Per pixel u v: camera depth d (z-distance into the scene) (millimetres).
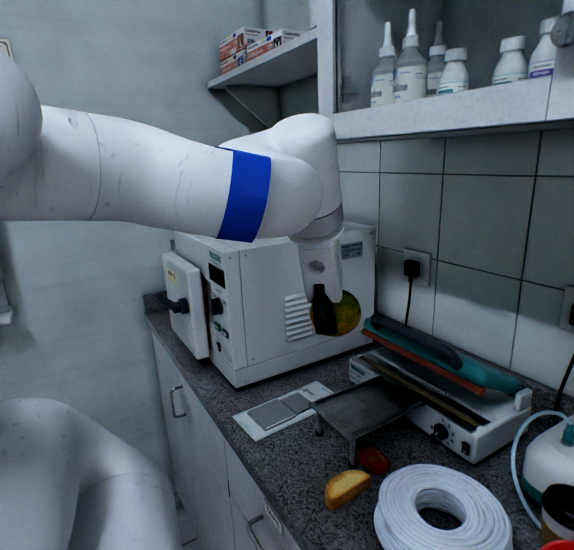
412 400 766
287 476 691
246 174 325
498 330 854
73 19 1166
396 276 1088
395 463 707
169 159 312
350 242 1004
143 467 371
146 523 315
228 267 857
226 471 933
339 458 726
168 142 315
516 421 722
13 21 1103
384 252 1111
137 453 379
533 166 734
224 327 925
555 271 734
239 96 1360
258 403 900
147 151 311
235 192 324
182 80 1347
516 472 676
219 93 1416
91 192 293
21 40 1120
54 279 1296
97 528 306
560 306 738
